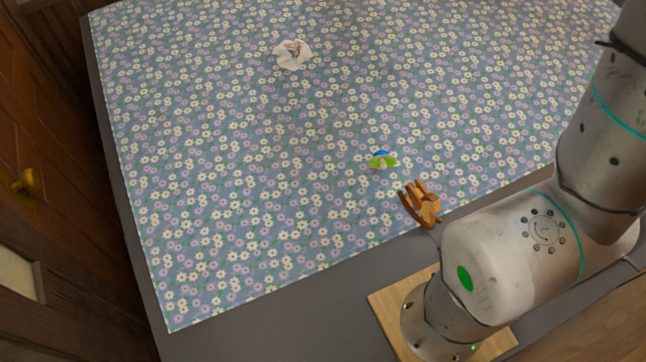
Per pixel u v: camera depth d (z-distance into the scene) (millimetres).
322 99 1046
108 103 1056
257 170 954
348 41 1141
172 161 968
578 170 357
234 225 892
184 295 821
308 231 884
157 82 1084
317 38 1148
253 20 1188
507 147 975
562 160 379
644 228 870
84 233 1275
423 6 1211
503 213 433
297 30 1165
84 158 1567
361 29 1164
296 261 853
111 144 996
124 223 897
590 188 353
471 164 954
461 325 561
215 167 959
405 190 925
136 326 1344
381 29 1163
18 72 1164
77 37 1481
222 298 818
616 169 321
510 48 1130
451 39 1145
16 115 1056
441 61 1105
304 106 1037
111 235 1544
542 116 1018
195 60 1118
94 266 1237
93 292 1095
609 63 293
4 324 640
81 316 974
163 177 949
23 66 1220
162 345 775
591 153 335
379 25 1171
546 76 1082
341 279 836
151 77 1093
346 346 774
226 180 943
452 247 455
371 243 869
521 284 398
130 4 1245
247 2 1228
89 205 1437
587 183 353
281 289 828
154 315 803
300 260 854
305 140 990
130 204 919
